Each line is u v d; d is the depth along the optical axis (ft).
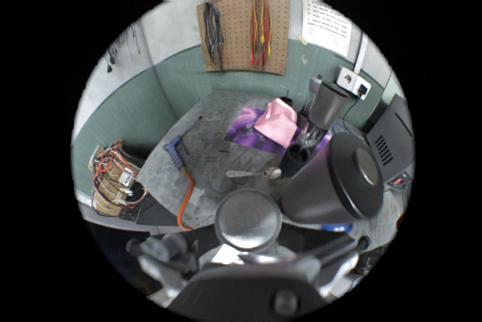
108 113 0.814
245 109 1.271
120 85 0.835
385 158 0.494
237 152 0.908
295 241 0.222
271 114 1.077
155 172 0.811
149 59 1.147
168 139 1.054
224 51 1.047
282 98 1.054
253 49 0.943
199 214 0.625
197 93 1.933
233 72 1.372
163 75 1.614
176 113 2.755
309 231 0.211
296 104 1.378
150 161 0.887
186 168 0.834
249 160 0.859
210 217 0.617
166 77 1.662
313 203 0.169
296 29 0.534
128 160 1.108
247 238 0.288
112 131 1.036
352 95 0.835
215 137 1.019
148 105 1.805
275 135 0.922
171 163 0.866
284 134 0.878
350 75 0.591
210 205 0.665
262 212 0.339
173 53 1.128
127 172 1.074
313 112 0.555
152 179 0.768
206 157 0.890
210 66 1.308
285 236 0.269
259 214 0.336
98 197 0.466
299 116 0.990
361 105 0.831
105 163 0.666
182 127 1.154
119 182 0.831
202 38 0.867
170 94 2.126
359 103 0.836
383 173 0.499
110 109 0.832
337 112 0.428
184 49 1.070
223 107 1.337
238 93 1.588
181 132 1.102
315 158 0.199
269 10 0.383
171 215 2.296
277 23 0.528
